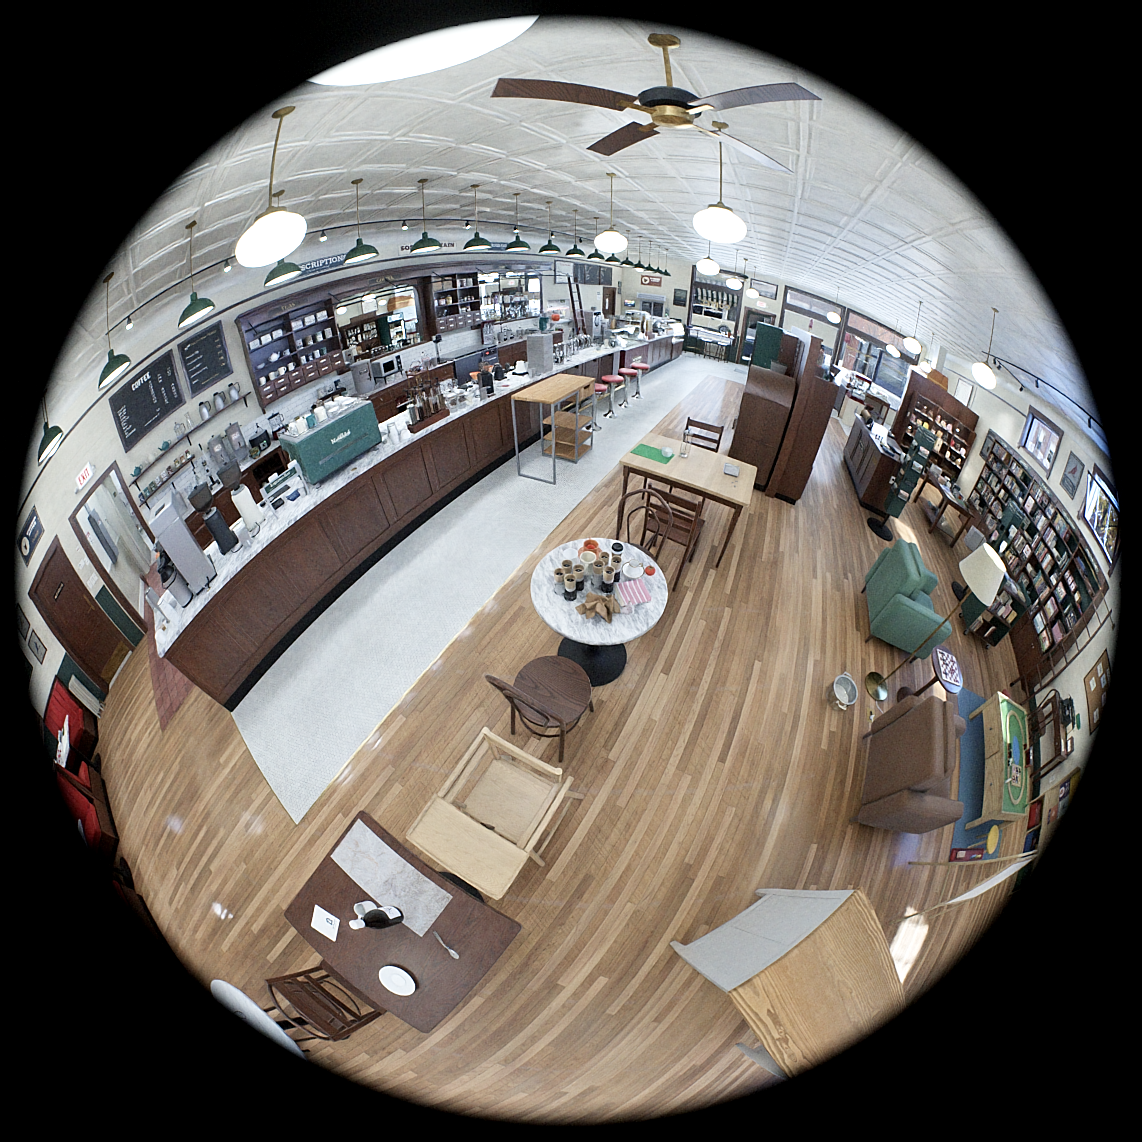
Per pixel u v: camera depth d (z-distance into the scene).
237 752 1.557
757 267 6.241
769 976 0.389
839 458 4.890
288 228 0.523
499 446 3.978
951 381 4.082
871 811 1.131
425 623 2.520
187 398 1.973
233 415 2.744
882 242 1.226
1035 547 1.484
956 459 4.080
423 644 2.388
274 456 3.536
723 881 1.253
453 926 0.700
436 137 0.837
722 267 7.700
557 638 2.446
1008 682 1.504
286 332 2.840
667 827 1.534
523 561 2.982
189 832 0.881
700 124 0.654
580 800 1.673
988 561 0.901
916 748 1.048
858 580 2.801
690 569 2.914
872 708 1.860
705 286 8.528
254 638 1.937
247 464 2.938
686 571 2.897
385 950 0.563
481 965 0.591
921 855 0.872
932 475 3.440
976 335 1.464
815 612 2.548
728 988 0.417
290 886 0.996
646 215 3.459
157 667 1.825
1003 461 2.310
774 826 1.437
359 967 0.463
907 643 1.950
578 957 0.992
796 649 2.308
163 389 1.548
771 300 7.690
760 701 2.043
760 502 3.679
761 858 1.309
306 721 1.867
